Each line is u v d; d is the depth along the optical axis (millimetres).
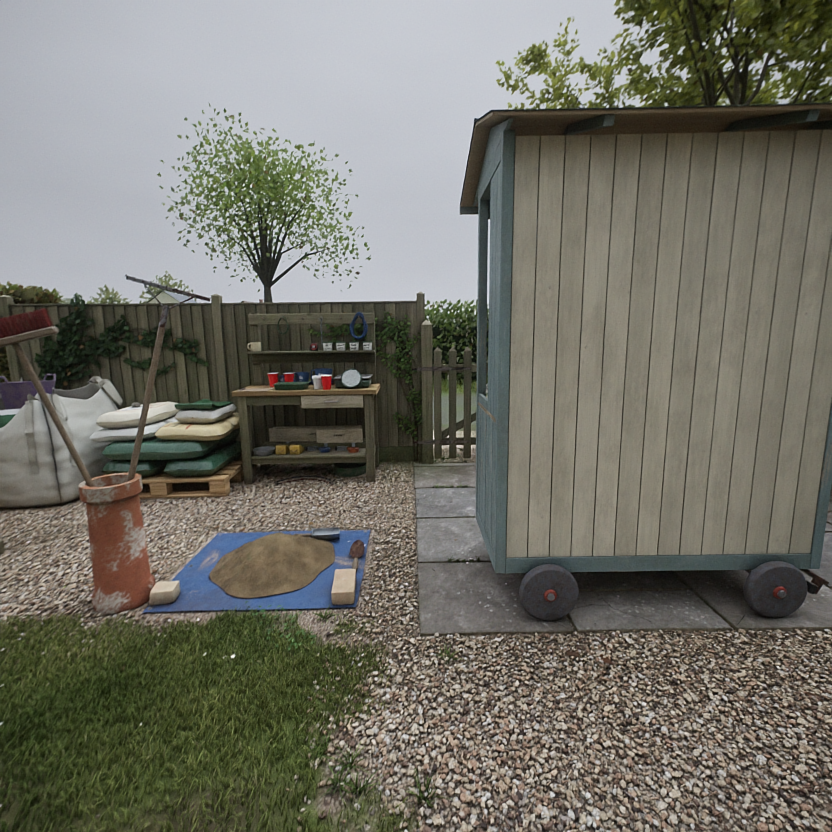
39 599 2253
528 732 1448
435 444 4392
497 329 1877
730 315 1850
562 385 1888
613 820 1200
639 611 2061
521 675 1702
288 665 1765
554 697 1596
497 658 1771
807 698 1585
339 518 3146
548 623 1985
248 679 1690
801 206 1784
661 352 1870
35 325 1908
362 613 2087
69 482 3480
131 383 4336
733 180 1763
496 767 1342
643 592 2210
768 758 1370
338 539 2810
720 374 1890
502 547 2000
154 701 1607
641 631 1930
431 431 4369
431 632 1936
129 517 2111
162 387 4351
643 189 1764
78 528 3062
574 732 1455
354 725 1479
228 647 1842
